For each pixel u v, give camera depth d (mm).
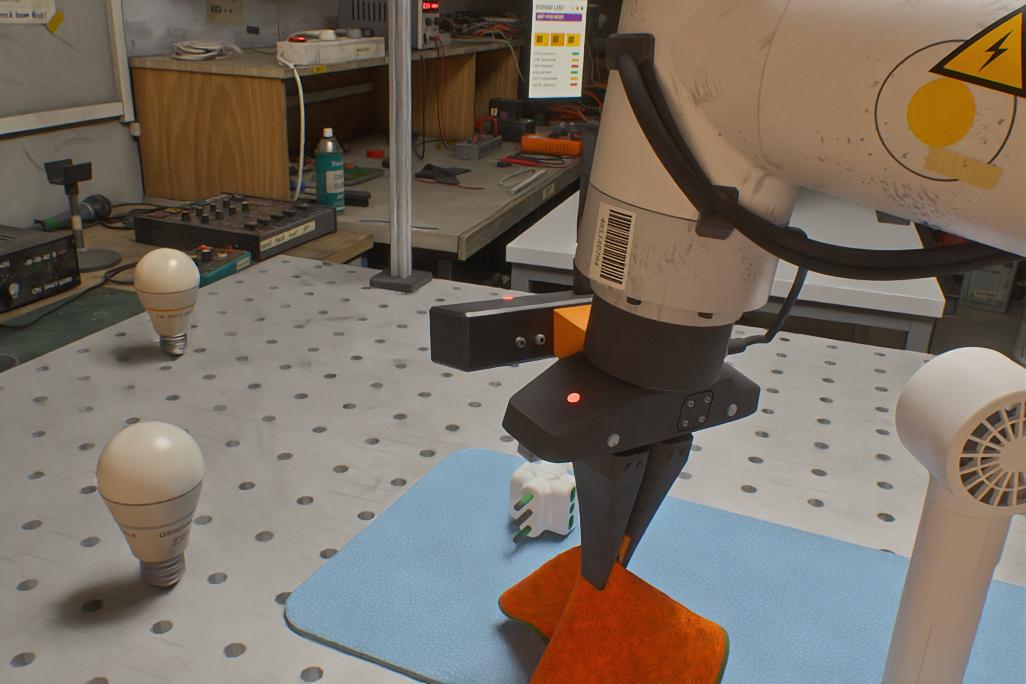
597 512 394
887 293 1597
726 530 639
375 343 951
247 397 816
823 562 607
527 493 604
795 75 267
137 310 1312
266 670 495
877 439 791
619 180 325
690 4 293
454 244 1802
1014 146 227
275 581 569
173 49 2012
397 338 967
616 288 335
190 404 798
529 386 362
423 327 1002
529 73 3131
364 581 567
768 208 319
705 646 439
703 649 438
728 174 308
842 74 257
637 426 357
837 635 537
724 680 498
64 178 1440
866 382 909
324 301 1069
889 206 272
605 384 352
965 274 4039
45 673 486
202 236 1589
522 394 360
